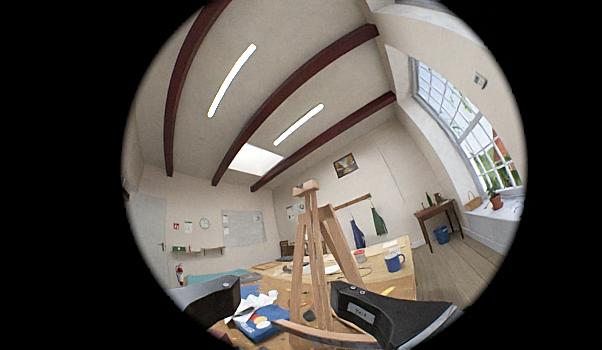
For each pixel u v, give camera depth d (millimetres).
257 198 3984
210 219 2359
